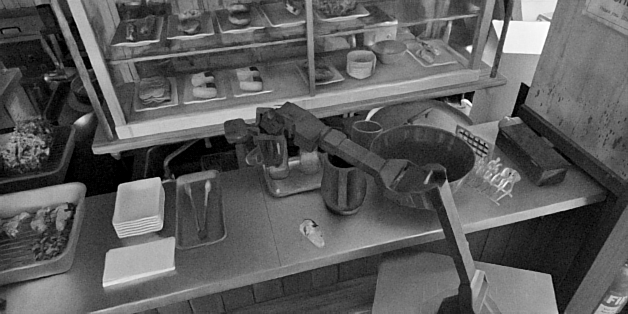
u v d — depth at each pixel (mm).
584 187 1248
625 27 1092
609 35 1144
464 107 3234
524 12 3654
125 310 994
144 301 993
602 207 1271
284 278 1299
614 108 1170
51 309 979
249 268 1052
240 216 1197
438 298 1040
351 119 2141
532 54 2231
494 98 2421
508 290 1062
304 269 1081
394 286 1081
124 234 1136
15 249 1126
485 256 1524
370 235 1125
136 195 1200
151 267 1051
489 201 1215
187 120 1225
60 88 2488
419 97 1365
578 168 1318
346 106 1319
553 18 1321
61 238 1101
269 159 953
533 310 1016
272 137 963
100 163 1483
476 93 2868
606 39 1155
